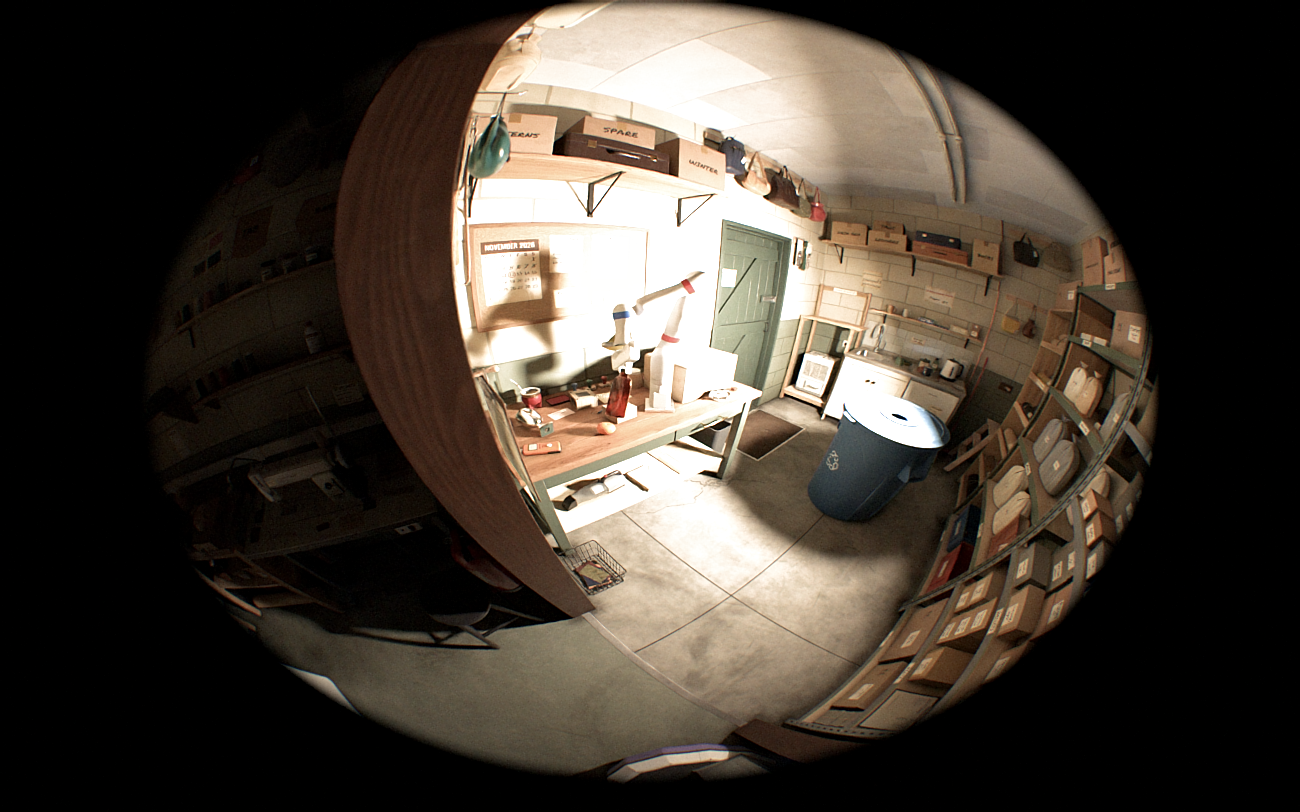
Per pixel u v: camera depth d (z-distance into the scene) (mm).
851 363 2382
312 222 428
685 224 1446
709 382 1503
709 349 1631
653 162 881
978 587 405
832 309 2770
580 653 758
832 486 1534
